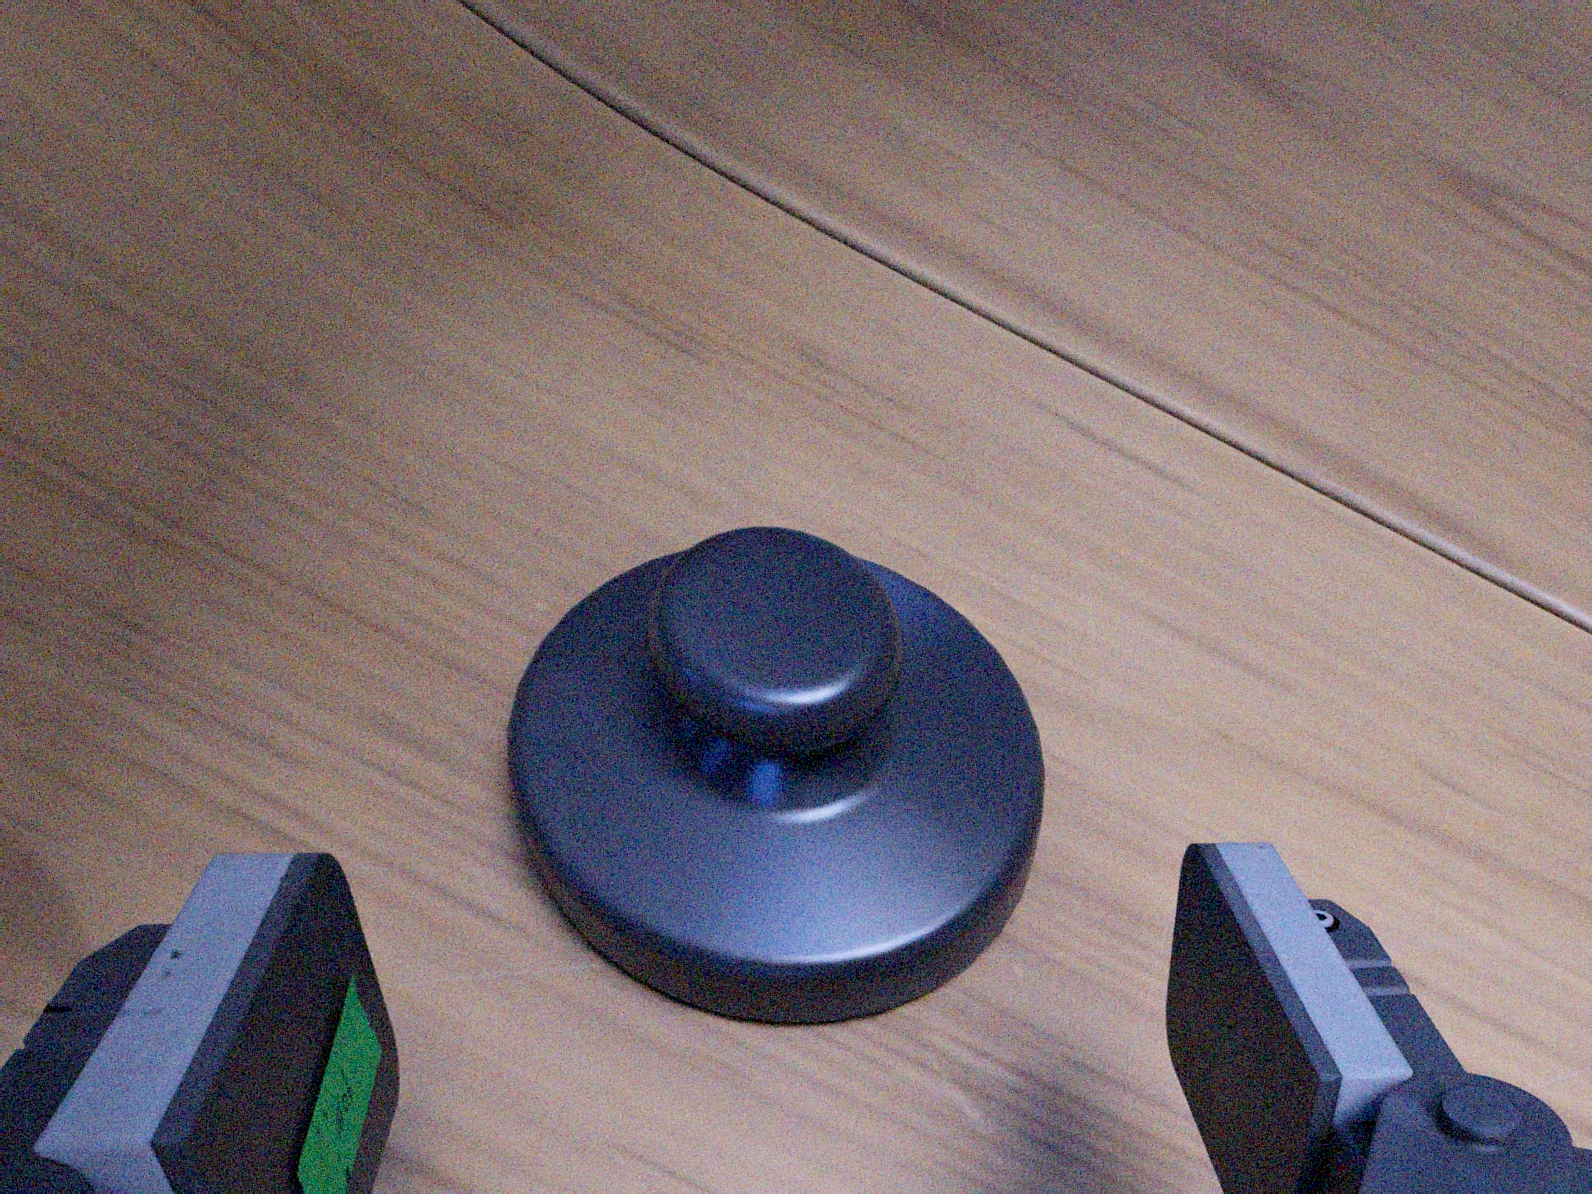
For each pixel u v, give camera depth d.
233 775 0.159
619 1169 0.153
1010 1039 0.168
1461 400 0.221
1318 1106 0.093
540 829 0.150
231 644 0.164
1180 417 0.209
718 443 0.188
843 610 0.142
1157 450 0.204
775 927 0.151
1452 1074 0.091
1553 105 0.250
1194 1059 0.122
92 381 0.171
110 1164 0.076
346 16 0.197
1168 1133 0.168
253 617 0.166
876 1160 0.159
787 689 0.138
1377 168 0.235
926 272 0.207
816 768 0.153
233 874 0.097
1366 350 0.220
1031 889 0.175
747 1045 0.160
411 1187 0.148
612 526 0.180
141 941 0.097
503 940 0.159
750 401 0.192
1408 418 0.217
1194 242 0.220
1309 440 0.211
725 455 0.188
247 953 0.090
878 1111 0.161
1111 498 0.199
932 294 0.205
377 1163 0.108
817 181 0.208
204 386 0.174
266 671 0.164
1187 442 0.206
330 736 0.163
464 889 0.160
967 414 0.199
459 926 0.158
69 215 0.178
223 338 0.177
